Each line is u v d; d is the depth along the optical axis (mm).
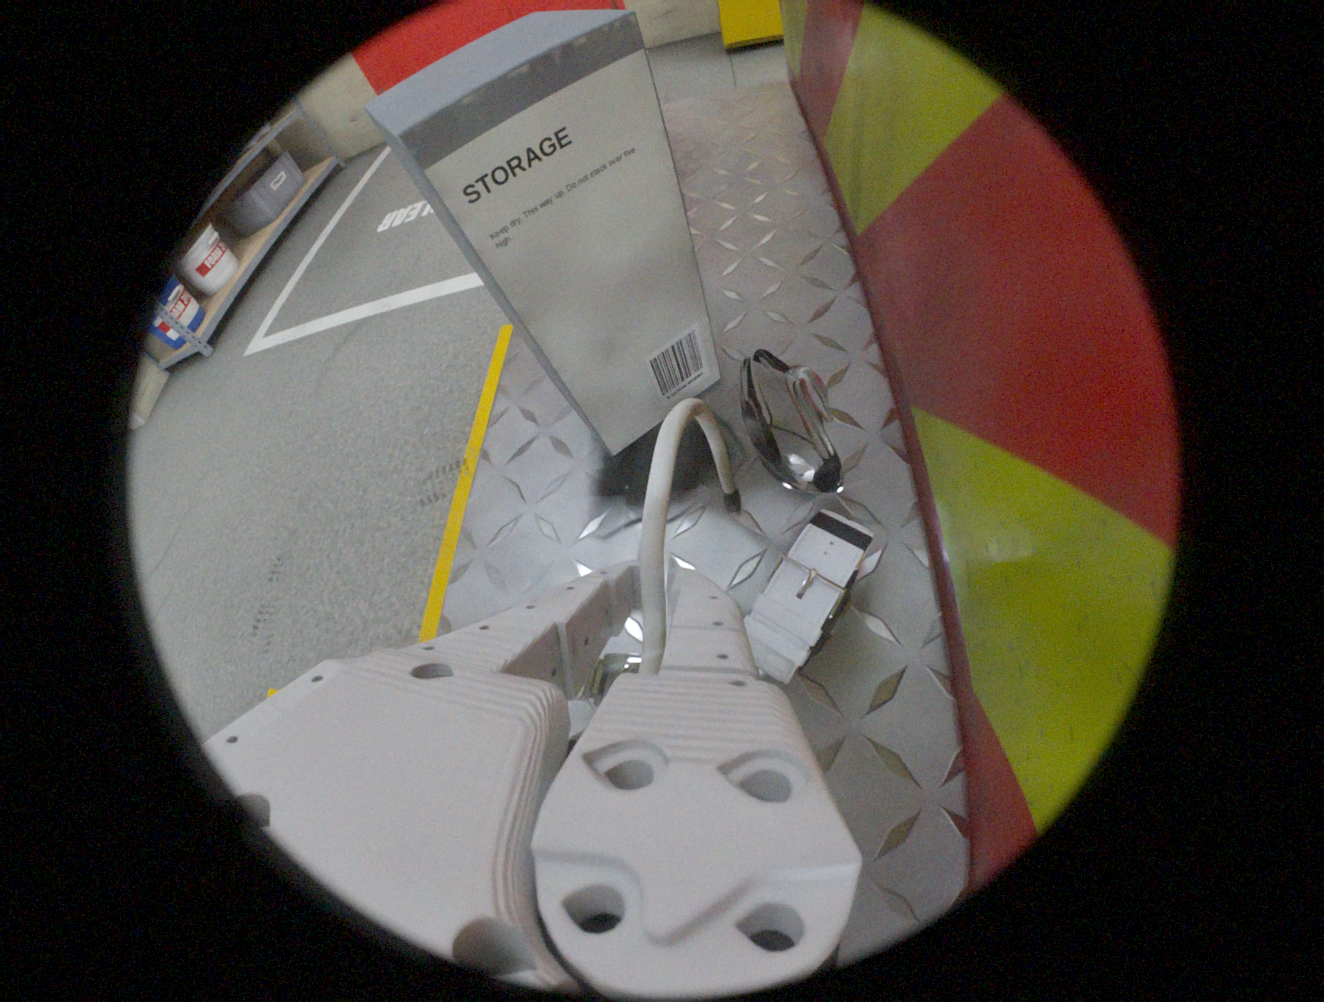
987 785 151
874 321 293
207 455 1475
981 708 162
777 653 171
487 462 319
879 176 232
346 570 1036
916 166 177
